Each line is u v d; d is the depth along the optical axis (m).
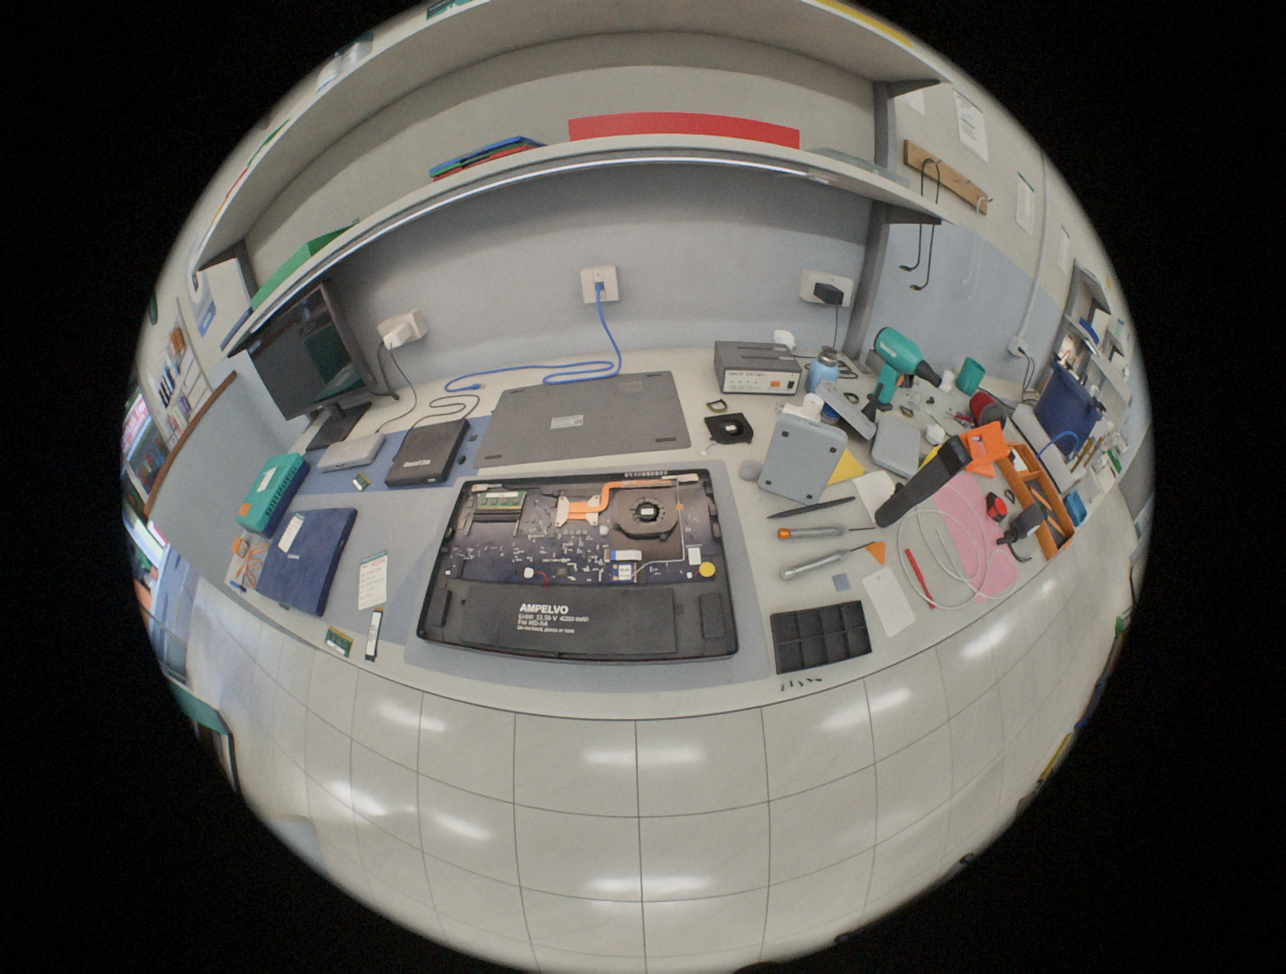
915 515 0.358
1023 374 0.620
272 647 0.753
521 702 0.254
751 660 0.272
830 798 0.497
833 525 0.368
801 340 0.683
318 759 0.441
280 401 0.520
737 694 0.251
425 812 0.466
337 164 0.226
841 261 0.519
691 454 0.471
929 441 0.450
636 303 0.626
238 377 0.520
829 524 0.370
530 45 0.155
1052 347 0.459
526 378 0.659
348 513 0.408
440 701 0.807
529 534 0.380
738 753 0.690
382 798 0.445
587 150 0.240
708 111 0.307
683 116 0.211
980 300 0.480
